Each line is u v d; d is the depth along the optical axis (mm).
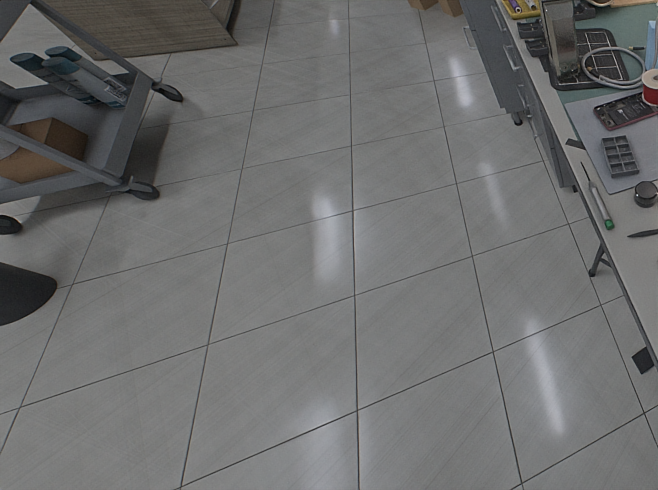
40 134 1097
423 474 897
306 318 1073
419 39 1954
